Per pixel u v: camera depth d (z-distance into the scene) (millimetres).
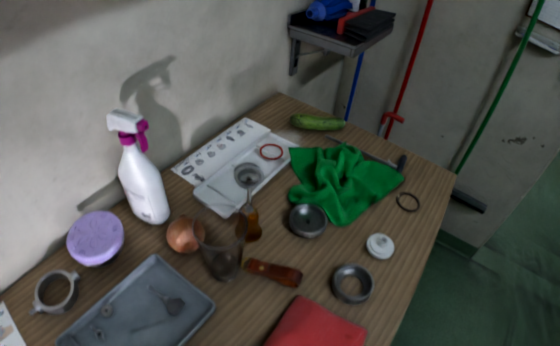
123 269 573
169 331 495
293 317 518
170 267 568
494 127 1214
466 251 1649
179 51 653
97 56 494
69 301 489
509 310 1408
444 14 1098
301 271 610
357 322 538
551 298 1447
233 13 731
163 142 746
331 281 598
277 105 1032
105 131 585
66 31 422
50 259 562
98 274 557
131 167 556
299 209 698
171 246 580
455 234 1642
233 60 823
